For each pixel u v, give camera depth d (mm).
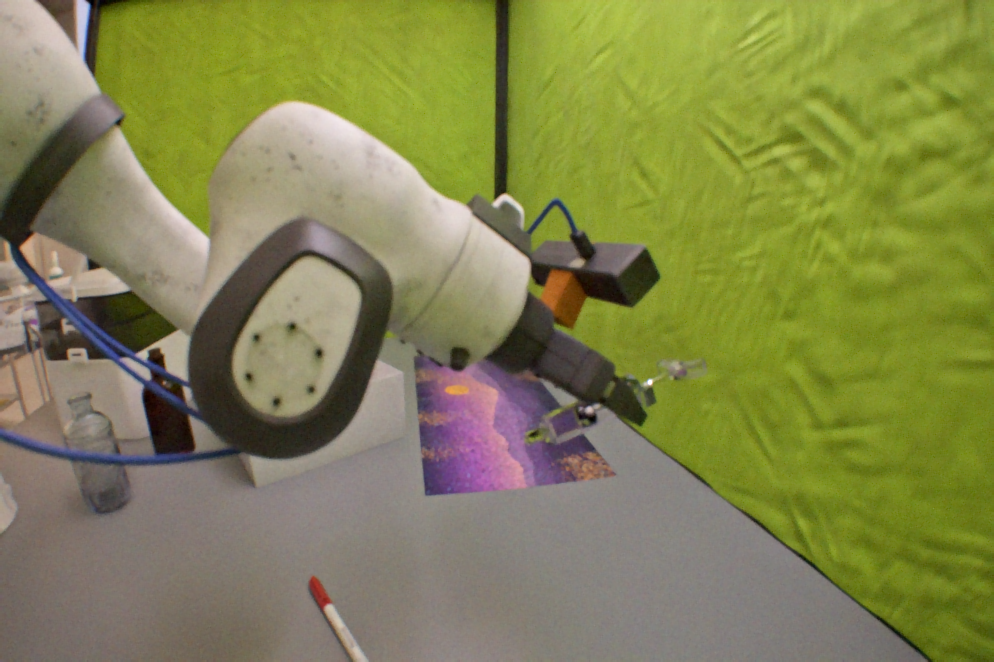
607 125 740
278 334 177
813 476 398
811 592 351
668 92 577
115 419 628
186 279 260
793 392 431
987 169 190
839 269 361
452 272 225
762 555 418
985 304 212
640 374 721
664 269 640
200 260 265
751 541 443
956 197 226
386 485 580
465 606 385
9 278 1250
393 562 440
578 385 252
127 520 450
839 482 367
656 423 679
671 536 469
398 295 222
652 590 392
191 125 980
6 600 273
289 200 191
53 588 315
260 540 455
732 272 511
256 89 1007
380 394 668
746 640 315
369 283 195
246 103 1007
